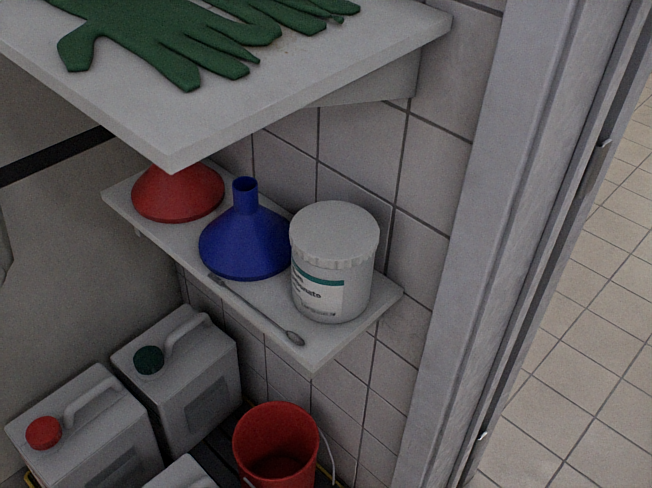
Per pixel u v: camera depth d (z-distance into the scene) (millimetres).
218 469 1478
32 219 1159
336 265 773
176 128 455
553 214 809
